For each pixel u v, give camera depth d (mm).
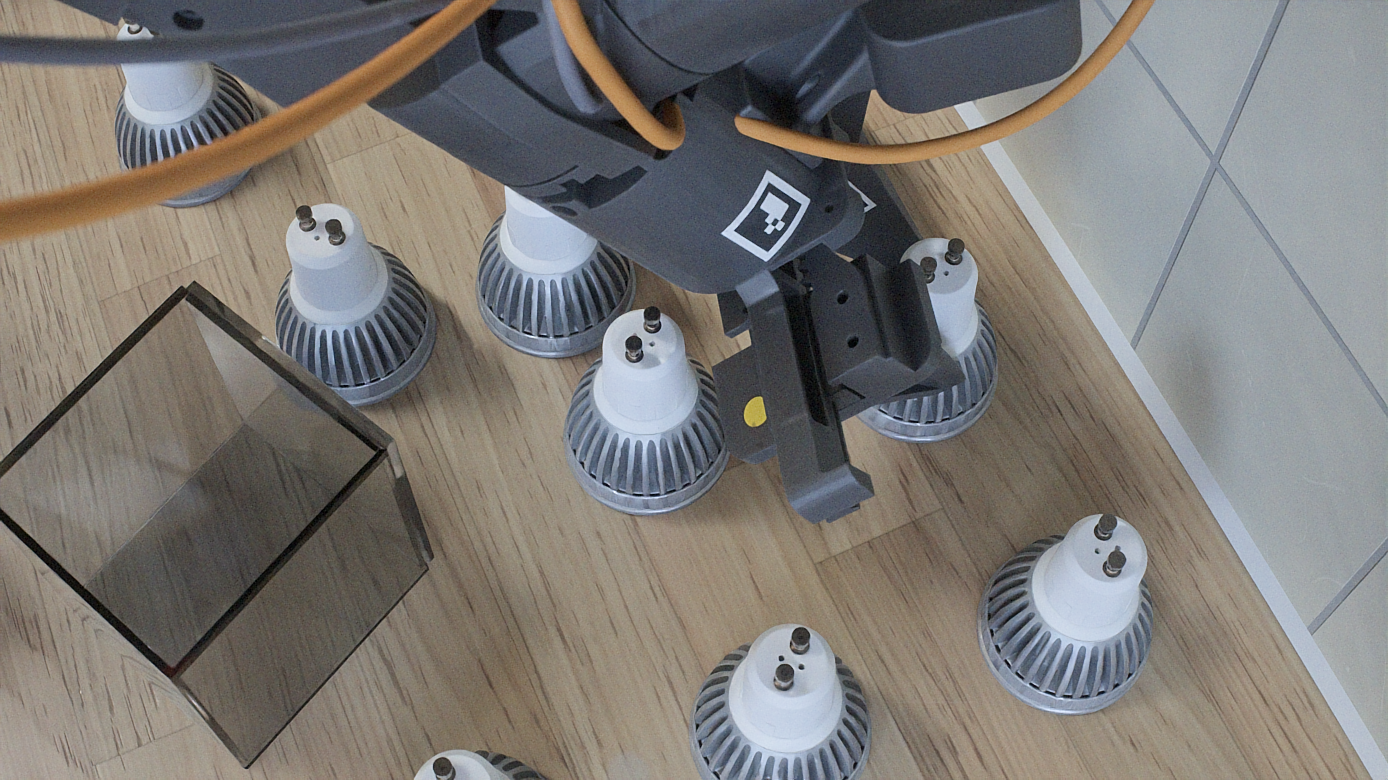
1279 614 472
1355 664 446
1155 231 467
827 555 483
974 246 531
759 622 474
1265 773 453
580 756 456
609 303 511
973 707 462
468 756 398
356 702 463
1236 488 477
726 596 478
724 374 431
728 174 375
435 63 330
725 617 475
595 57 303
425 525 488
